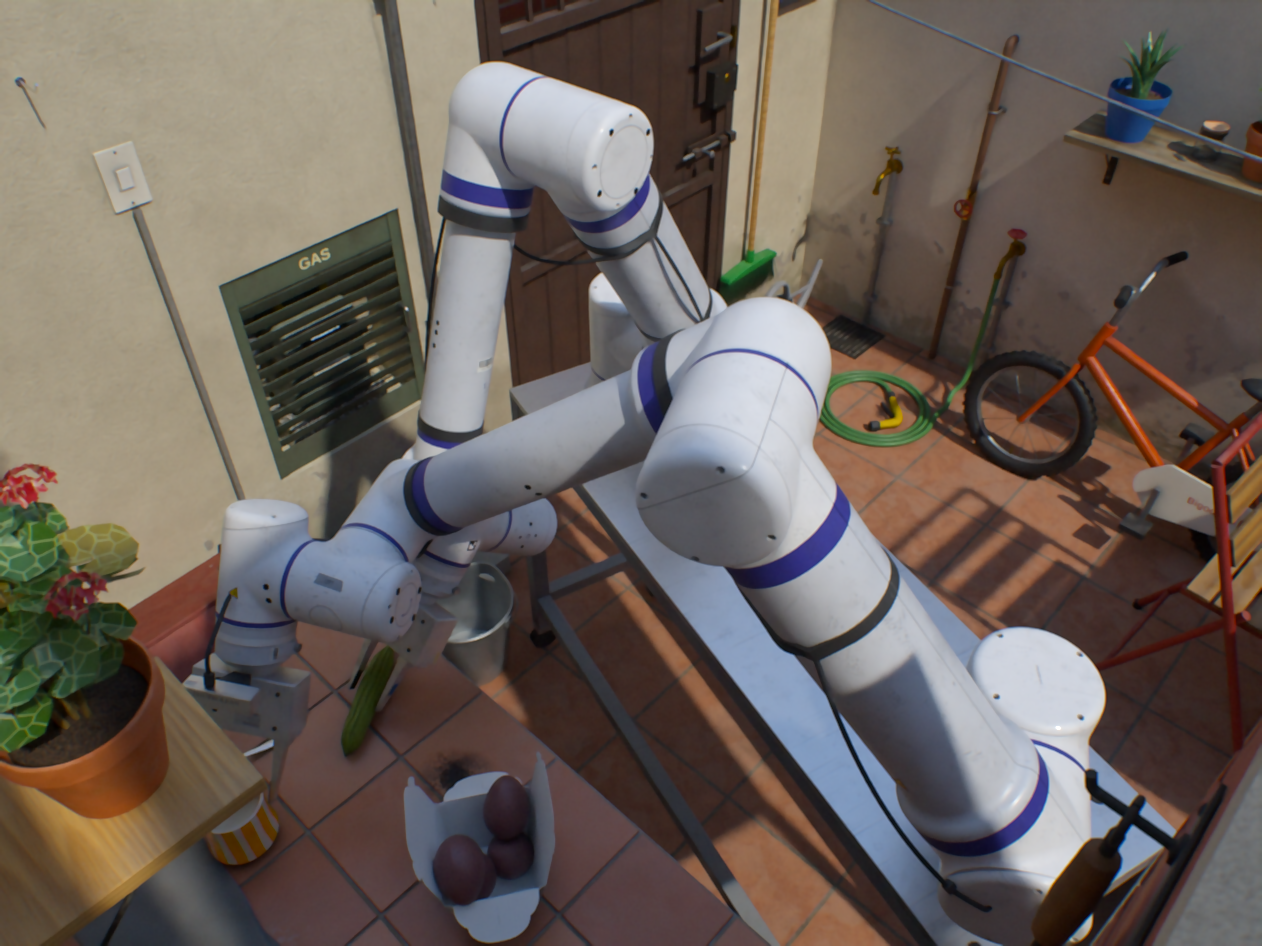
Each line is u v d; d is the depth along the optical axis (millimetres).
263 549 1204
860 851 1350
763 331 922
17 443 1878
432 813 1251
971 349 3469
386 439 2596
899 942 2070
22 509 788
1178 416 3065
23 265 1738
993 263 3245
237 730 1268
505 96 1269
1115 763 2374
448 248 1407
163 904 1266
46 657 717
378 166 2183
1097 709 1170
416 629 1412
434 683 1516
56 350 1850
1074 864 645
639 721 2462
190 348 2032
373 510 1260
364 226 2241
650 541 1755
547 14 2358
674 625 2682
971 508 3007
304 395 2395
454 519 1229
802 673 1548
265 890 1282
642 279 1460
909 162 3275
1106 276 3004
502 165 1313
